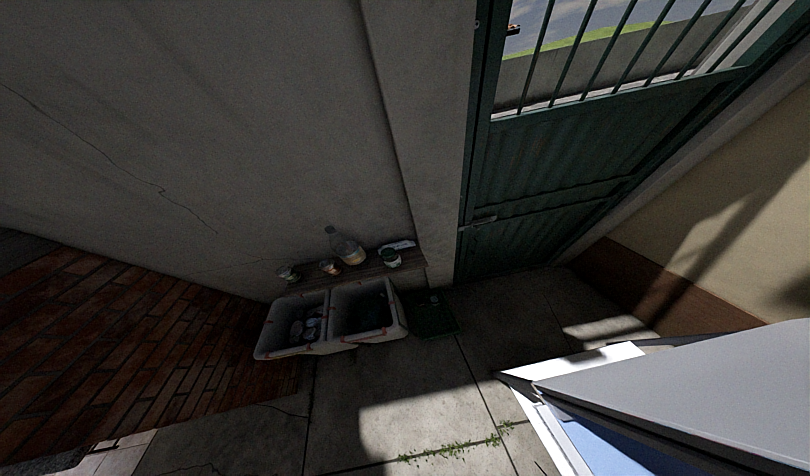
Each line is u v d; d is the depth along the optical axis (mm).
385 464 912
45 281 529
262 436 1071
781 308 704
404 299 1483
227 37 308
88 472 1081
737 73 523
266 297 1157
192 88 350
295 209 628
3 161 389
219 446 1070
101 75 318
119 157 419
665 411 225
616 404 272
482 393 1052
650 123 629
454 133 477
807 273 633
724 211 745
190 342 789
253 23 301
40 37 278
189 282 862
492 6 341
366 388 1163
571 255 1418
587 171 780
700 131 661
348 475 905
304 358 1369
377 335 875
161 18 282
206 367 810
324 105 406
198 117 386
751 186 672
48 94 325
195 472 1004
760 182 653
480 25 356
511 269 1586
